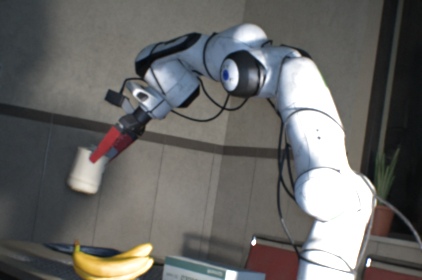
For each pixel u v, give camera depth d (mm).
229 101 4451
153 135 4210
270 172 4072
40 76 3882
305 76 1734
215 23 4390
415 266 2472
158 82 2145
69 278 1911
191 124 4328
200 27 4341
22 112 3840
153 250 4228
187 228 4333
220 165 4431
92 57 4020
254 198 4144
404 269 3275
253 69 1779
